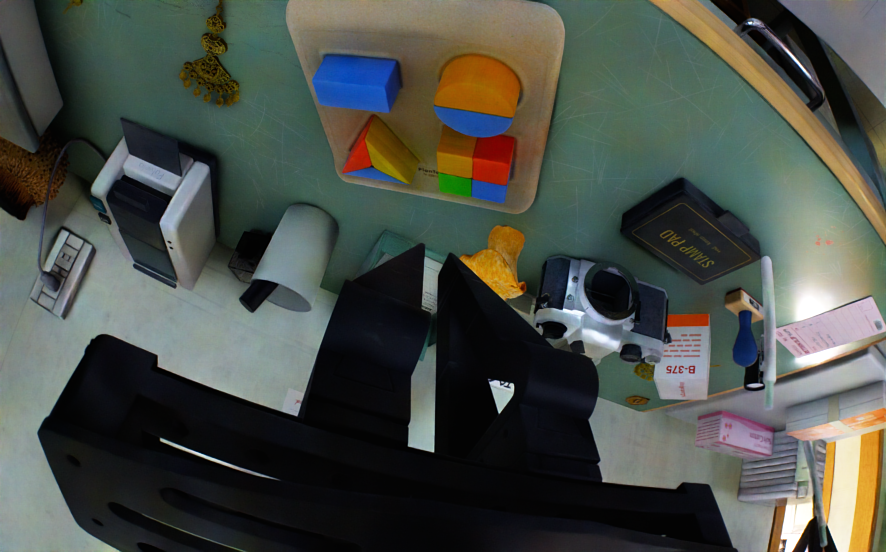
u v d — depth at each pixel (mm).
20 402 481
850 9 283
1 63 264
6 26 250
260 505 59
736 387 643
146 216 419
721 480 890
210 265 672
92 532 72
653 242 382
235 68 352
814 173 274
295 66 339
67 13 305
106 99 420
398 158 369
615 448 817
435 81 302
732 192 325
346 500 59
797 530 3381
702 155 307
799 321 439
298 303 531
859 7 274
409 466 81
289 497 58
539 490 88
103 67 372
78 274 564
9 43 267
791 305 421
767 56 347
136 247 549
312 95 342
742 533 867
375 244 550
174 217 428
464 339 153
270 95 374
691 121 285
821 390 576
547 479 91
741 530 869
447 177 357
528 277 527
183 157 451
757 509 908
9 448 448
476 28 255
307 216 506
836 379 531
